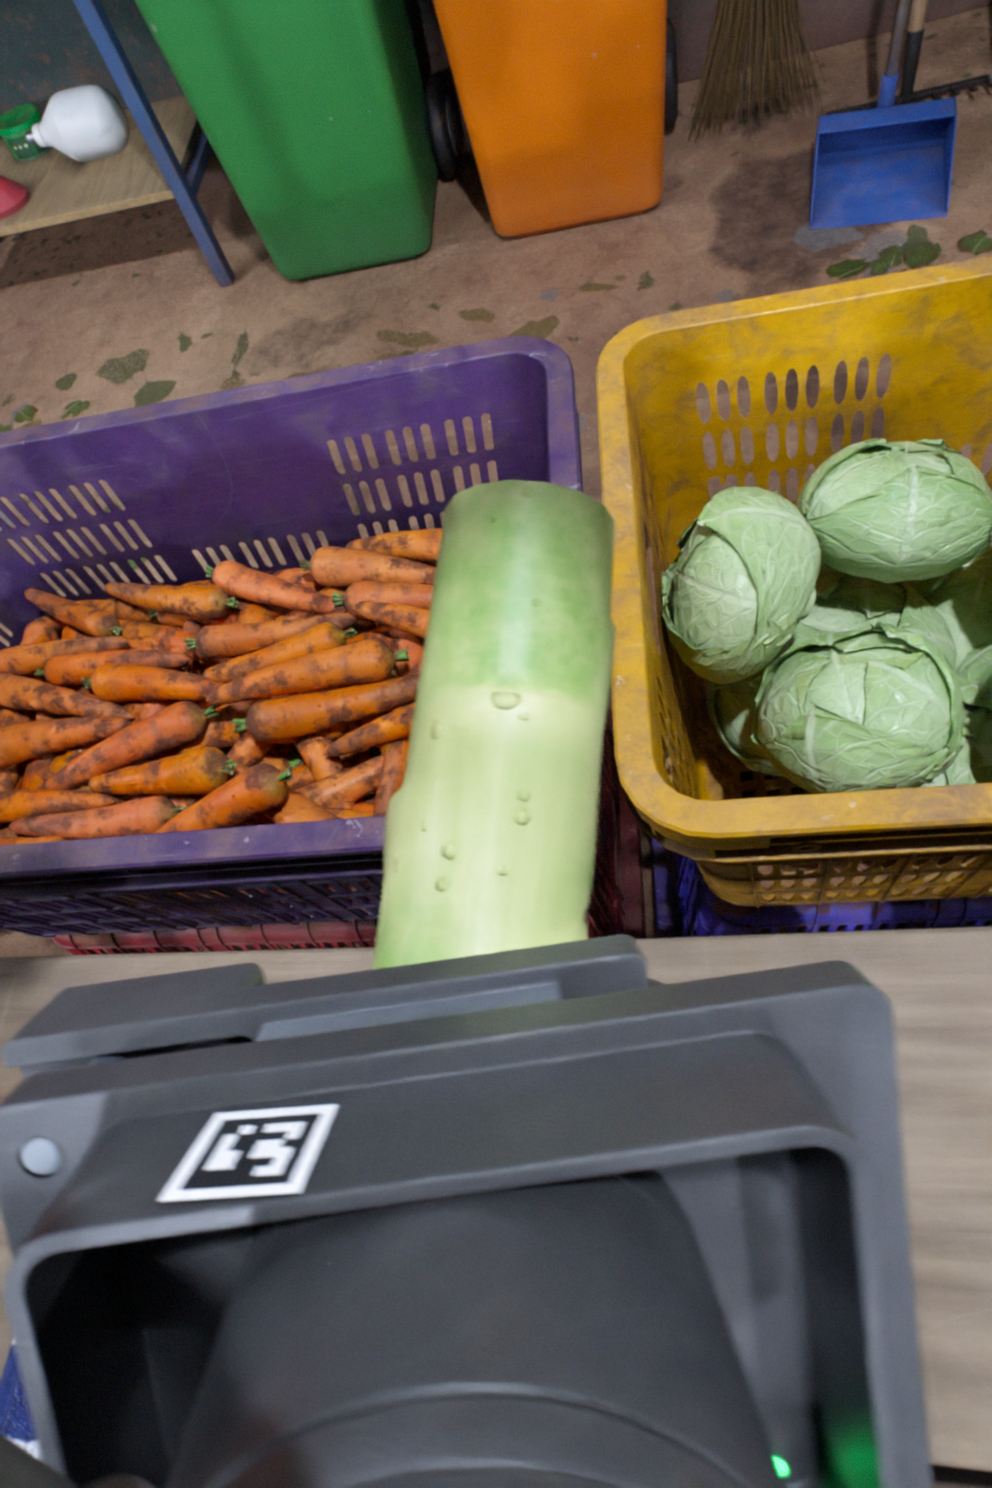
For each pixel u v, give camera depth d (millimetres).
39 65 2117
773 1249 103
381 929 168
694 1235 98
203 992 122
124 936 934
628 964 115
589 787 167
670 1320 75
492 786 157
